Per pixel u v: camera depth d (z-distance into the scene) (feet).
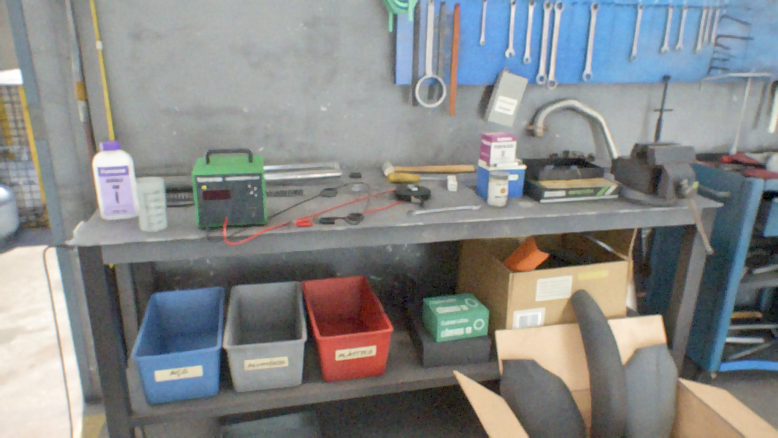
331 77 5.975
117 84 5.531
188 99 5.722
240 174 4.228
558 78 6.378
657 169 5.053
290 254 6.520
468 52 6.041
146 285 5.947
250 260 6.431
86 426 6.111
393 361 5.394
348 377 5.080
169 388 4.697
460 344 5.282
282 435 6.000
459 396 6.701
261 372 4.847
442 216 4.728
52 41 5.292
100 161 4.329
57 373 7.020
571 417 5.155
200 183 4.182
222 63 5.685
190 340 5.668
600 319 5.225
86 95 5.285
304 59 5.853
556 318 5.523
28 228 11.861
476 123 6.522
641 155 5.152
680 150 4.967
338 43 5.879
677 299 5.579
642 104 6.941
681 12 6.462
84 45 5.280
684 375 7.219
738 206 6.176
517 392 5.150
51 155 5.604
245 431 5.942
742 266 6.294
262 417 6.283
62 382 6.848
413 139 6.409
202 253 4.256
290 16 5.688
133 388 4.938
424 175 6.040
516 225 4.809
